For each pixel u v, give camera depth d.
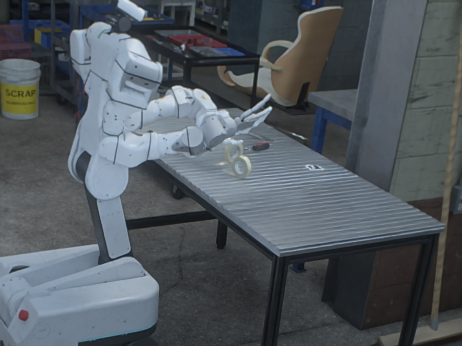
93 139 3.090
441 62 3.424
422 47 3.340
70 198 5.071
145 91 2.870
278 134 3.952
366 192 3.371
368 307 3.906
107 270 3.317
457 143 3.685
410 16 3.329
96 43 3.012
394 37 3.424
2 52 6.716
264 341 3.049
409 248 3.852
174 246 4.597
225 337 3.800
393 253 3.816
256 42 7.197
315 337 3.864
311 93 4.034
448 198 3.571
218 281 4.276
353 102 3.949
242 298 4.137
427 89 3.456
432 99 3.494
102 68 2.983
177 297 4.092
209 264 4.438
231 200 3.180
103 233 3.286
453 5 3.317
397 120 3.493
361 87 3.669
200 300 4.084
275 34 6.962
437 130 3.591
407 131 3.511
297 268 4.441
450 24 3.354
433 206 3.799
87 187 3.120
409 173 3.630
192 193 3.363
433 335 3.762
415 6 3.298
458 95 3.420
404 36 3.375
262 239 2.922
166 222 4.370
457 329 3.827
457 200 3.787
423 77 3.415
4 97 6.271
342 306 4.033
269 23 6.907
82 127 3.167
